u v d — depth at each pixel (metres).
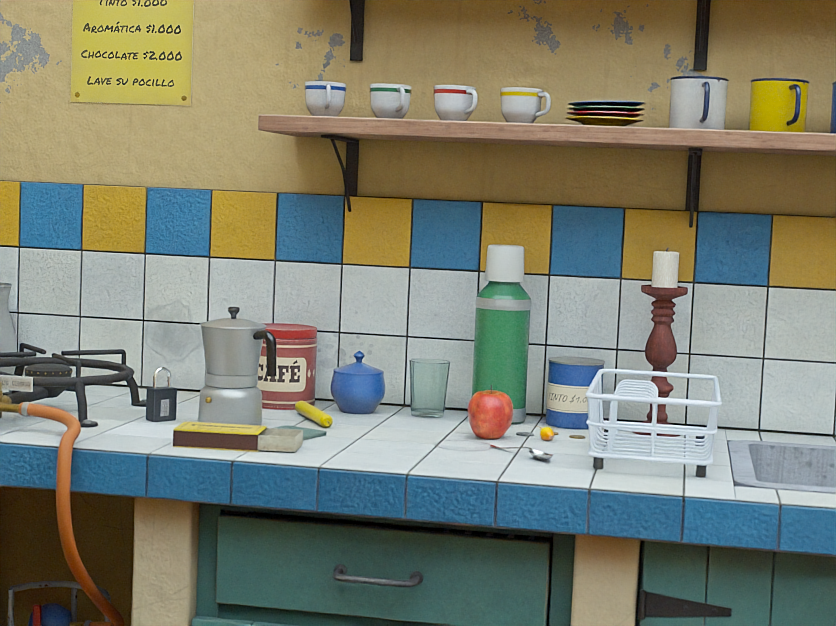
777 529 1.760
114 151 2.486
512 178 2.364
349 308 2.421
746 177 2.296
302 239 2.428
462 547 1.905
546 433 2.127
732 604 1.831
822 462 2.164
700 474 1.899
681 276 2.318
